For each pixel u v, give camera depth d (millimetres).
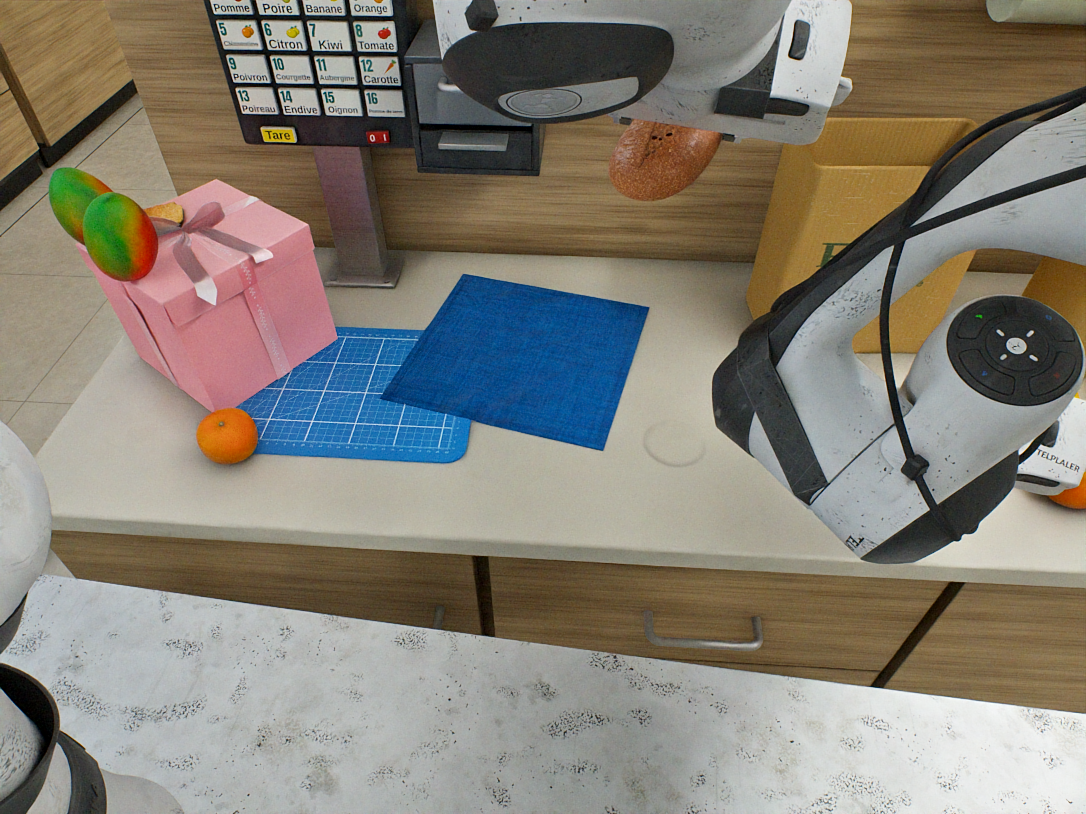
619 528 713
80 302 2339
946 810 497
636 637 852
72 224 722
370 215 942
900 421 403
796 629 814
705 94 401
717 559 700
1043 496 739
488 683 564
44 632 594
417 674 569
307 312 853
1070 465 500
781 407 457
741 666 886
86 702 552
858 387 450
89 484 754
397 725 541
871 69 846
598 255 1055
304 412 825
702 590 769
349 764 521
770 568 704
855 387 450
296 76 800
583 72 326
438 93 863
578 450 786
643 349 906
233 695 557
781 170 831
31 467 283
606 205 997
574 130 925
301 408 830
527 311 960
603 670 571
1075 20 710
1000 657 829
